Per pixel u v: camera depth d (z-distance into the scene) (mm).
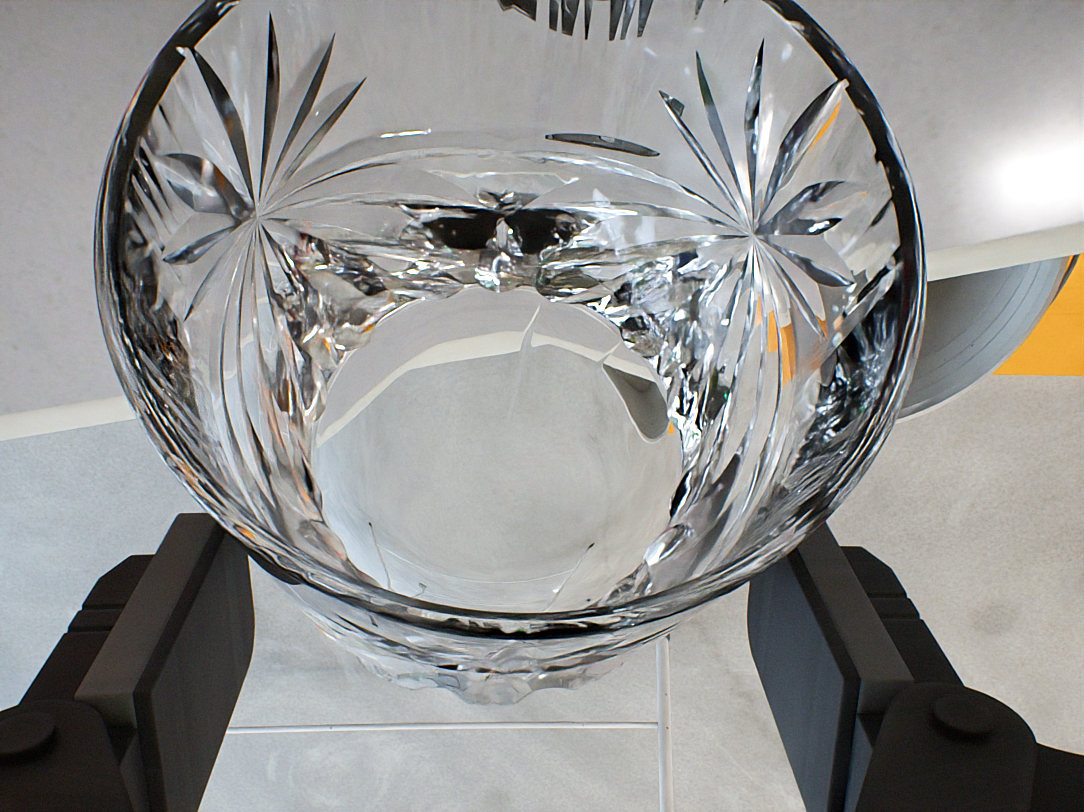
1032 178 311
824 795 115
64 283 353
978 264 327
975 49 297
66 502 1318
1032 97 301
